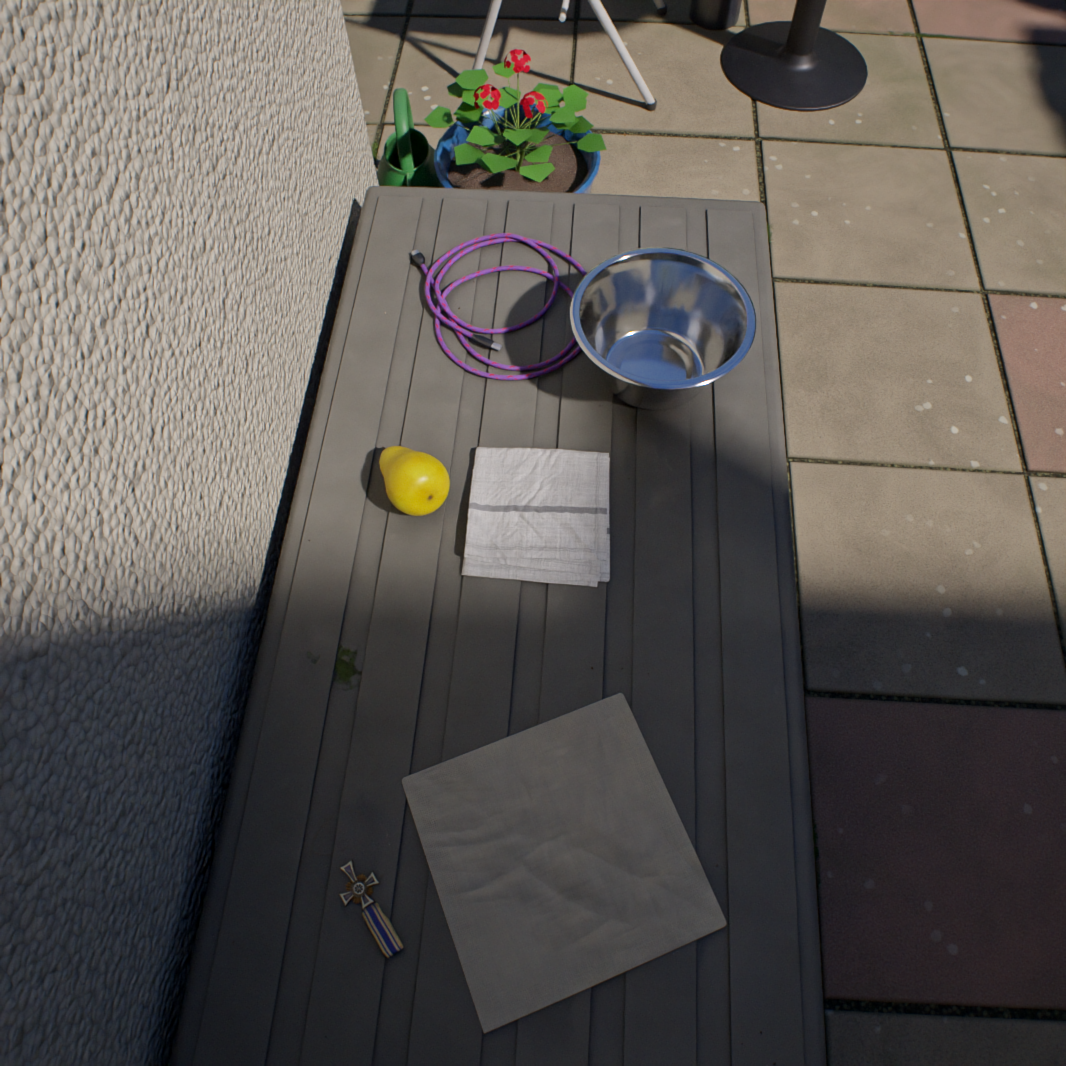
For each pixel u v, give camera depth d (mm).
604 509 909
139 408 646
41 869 547
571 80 2137
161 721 710
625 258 952
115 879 644
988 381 1686
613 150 2007
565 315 1043
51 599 547
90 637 596
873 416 1648
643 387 904
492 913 731
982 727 1366
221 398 796
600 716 810
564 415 971
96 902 617
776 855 752
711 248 1089
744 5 2285
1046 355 1714
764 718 809
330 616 861
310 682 830
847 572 1496
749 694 820
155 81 634
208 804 815
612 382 941
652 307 1003
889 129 2037
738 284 931
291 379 988
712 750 798
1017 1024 1169
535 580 876
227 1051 684
